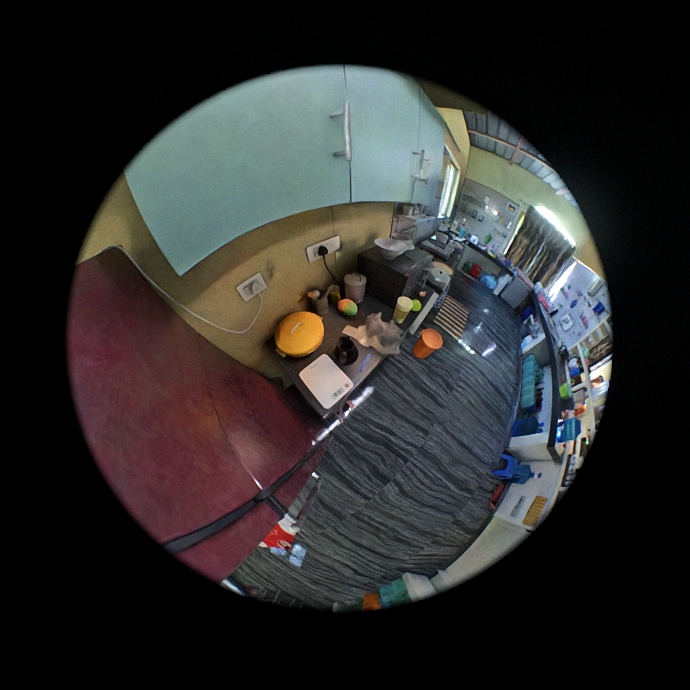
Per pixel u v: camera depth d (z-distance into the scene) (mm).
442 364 1442
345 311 778
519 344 1415
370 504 743
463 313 1843
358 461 1006
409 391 1324
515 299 1651
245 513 77
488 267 2240
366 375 639
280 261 538
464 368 1379
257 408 423
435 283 970
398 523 556
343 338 595
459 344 1561
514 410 902
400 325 779
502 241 1482
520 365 1197
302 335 652
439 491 688
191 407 159
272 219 181
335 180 187
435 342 1245
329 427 1195
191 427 128
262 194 136
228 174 75
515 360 1284
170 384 136
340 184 200
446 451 927
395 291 723
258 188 123
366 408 1274
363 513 687
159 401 93
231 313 507
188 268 127
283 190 151
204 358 312
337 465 995
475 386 1235
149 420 57
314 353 713
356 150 139
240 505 84
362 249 868
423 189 363
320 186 183
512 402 973
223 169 63
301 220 466
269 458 252
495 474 522
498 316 1799
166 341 174
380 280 751
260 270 497
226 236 146
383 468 947
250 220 156
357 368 660
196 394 195
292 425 580
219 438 172
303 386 625
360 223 689
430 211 1139
